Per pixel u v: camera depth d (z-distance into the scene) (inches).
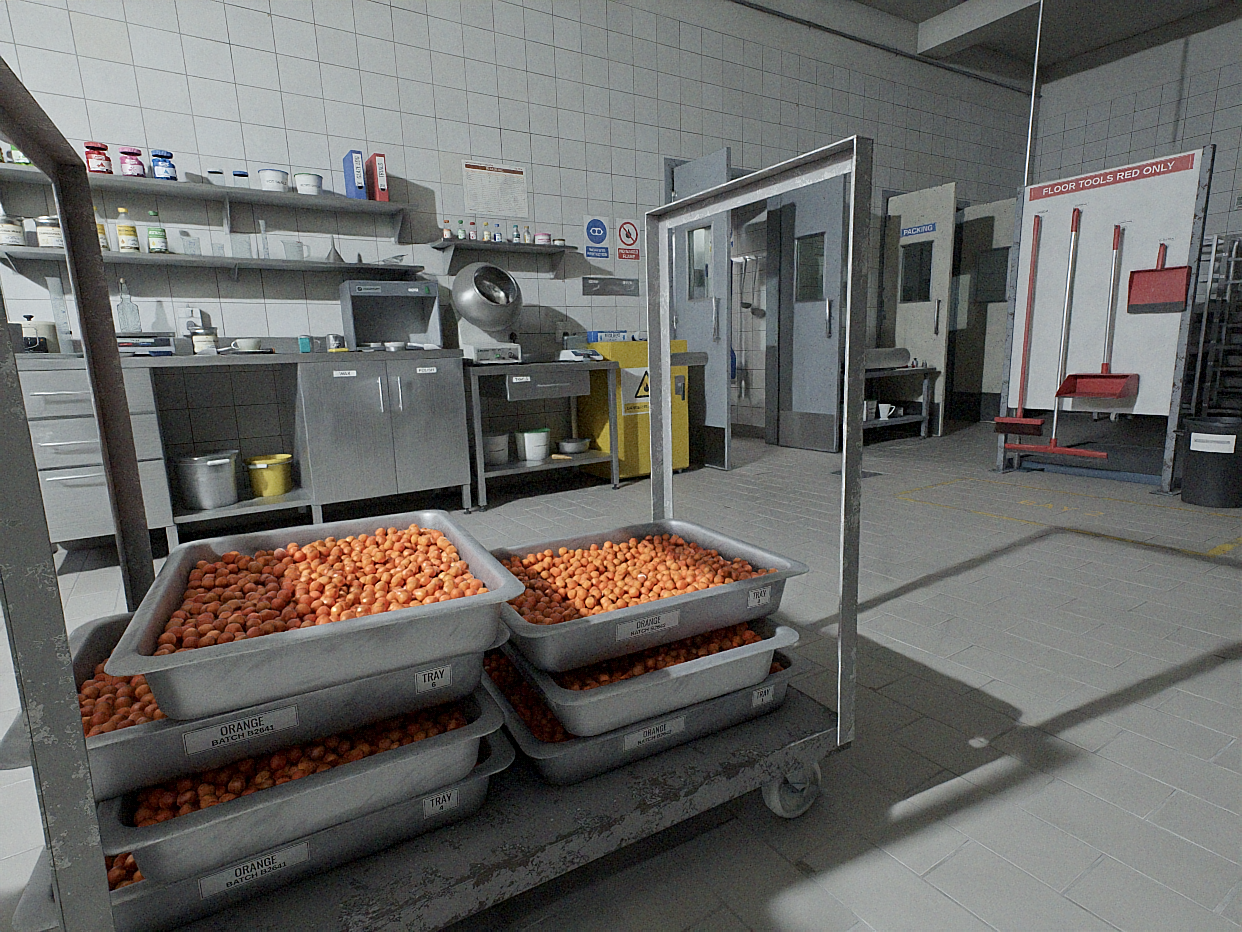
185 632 33.28
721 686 44.51
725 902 42.98
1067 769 55.12
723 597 45.70
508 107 162.90
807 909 42.27
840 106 223.50
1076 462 173.43
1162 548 109.34
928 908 42.20
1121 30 253.16
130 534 46.16
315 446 127.19
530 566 54.15
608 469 173.79
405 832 37.49
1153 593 91.05
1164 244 139.38
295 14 137.11
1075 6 232.64
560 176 172.49
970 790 52.79
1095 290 151.61
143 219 128.00
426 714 39.32
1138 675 69.73
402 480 136.89
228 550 47.37
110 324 44.12
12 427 23.86
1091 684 68.12
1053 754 57.07
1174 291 139.36
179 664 28.29
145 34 125.08
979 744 58.59
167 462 134.73
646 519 137.04
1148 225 142.60
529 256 170.60
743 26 197.97
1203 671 70.32
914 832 48.49
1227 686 67.37
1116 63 263.53
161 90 127.19
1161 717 62.23
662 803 40.80
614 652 42.45
